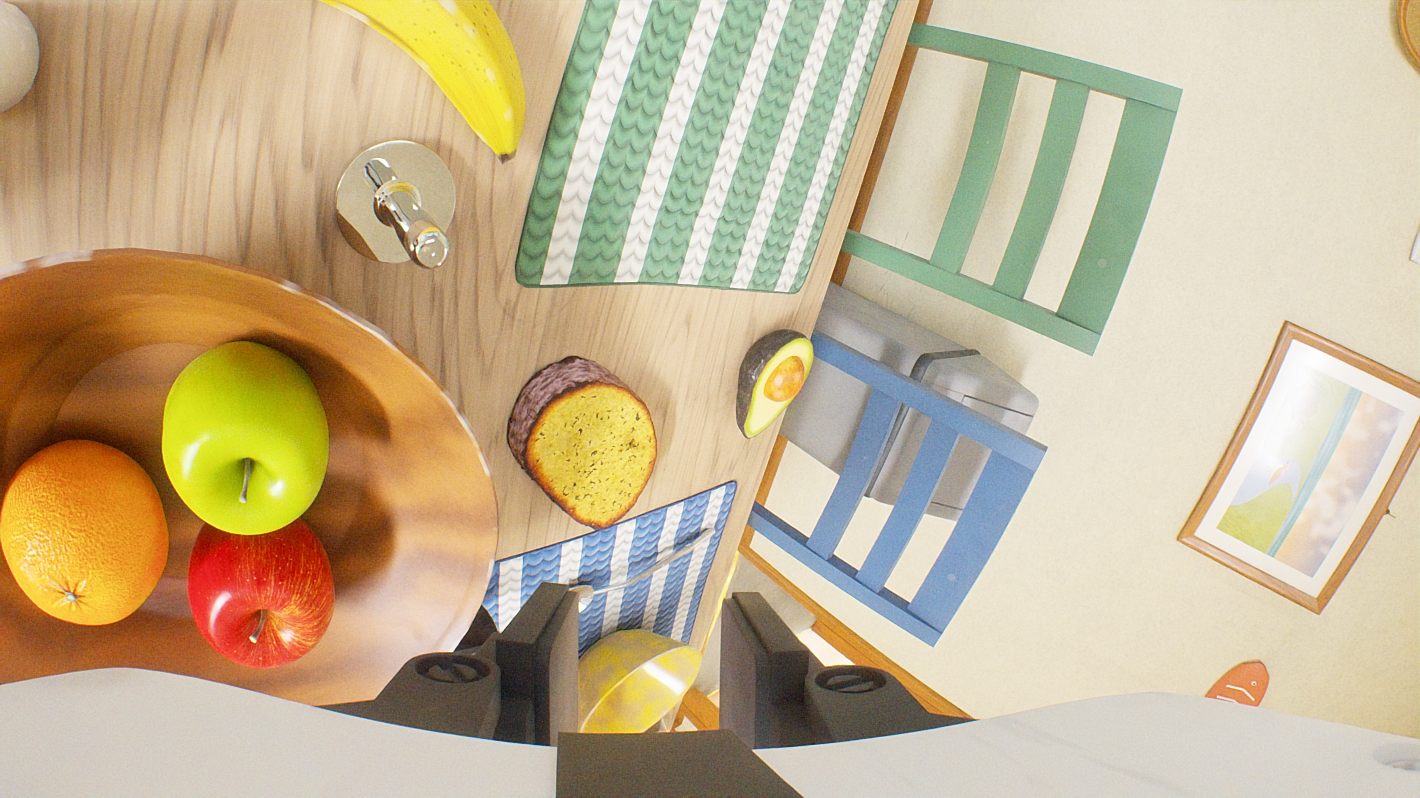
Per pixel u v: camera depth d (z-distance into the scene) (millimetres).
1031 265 824
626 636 461
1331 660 885
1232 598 1088
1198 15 1190
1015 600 1468
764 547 2075
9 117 89
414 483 236
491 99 221
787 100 399
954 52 858
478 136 251
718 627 2398
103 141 123
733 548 593
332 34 183
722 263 412
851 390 1285
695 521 511
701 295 411
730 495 538
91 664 111
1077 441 1397
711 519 530
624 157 318
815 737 54
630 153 320
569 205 302
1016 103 1523
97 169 124
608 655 434
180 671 152
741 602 94
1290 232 1068
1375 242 929
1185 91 1227
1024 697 1412
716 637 2429
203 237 166
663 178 344
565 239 308
